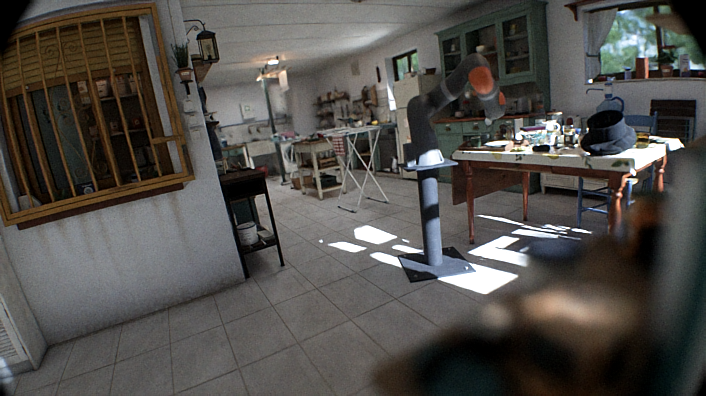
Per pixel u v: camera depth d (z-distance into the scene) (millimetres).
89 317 2178
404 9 4027
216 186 2451
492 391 330
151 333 2103
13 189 1840
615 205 1675
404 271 2446
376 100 6671
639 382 306
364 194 4733
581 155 1756
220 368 1696
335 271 2616
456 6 4129
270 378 1583
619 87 3033
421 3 3854
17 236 1875
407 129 5155
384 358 1609
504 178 2921
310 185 5473
